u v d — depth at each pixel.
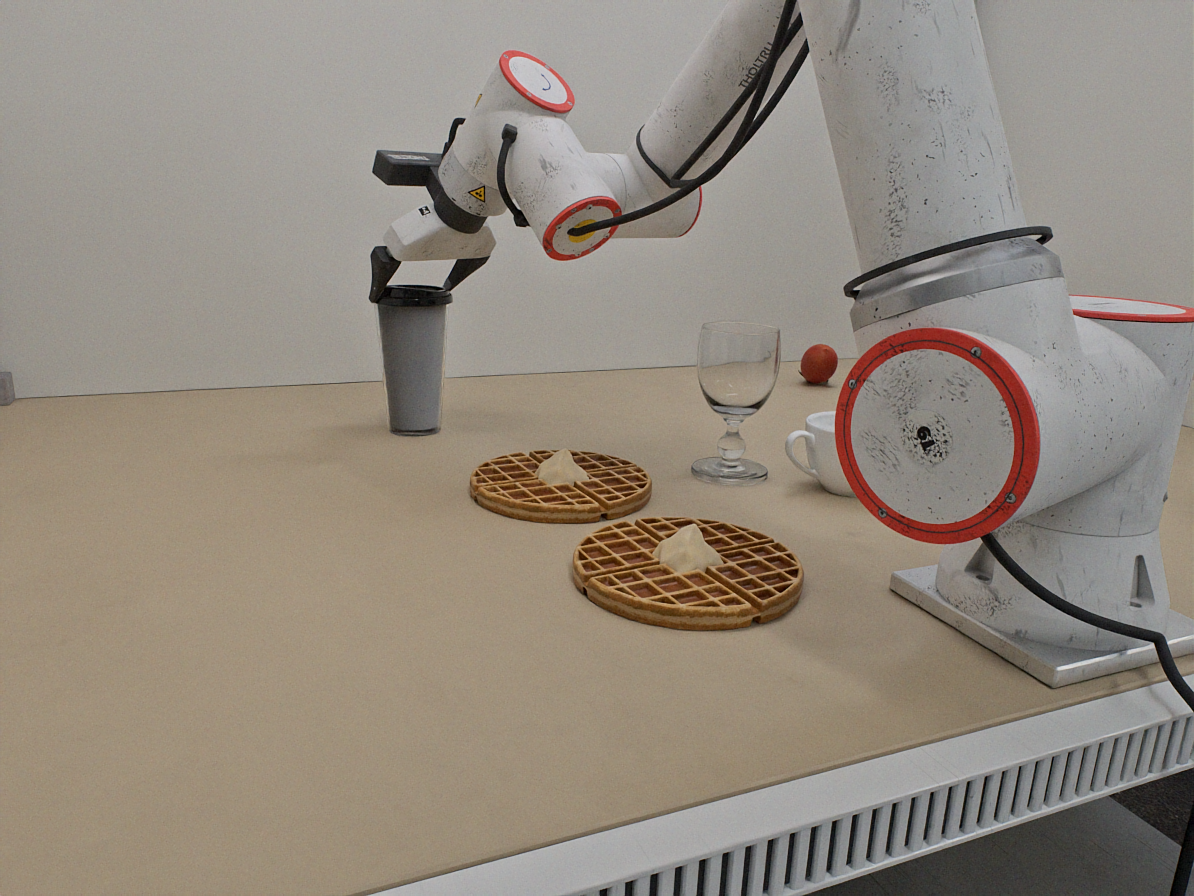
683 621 0.606
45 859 0.387
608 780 0.452
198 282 1.185
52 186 1.093
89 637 0.570
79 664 0.539
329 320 1.265
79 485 0.840
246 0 1.121
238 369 1.234
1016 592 0.586
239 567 0.679
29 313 1.119
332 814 0.421
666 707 0.518
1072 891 1.186
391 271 0.944
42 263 1.110
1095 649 0.572
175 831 0.406
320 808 0.424
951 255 0.468
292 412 1.125
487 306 1.350
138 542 0.717
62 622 0.587
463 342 1.351
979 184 0.471
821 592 0.675
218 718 0.491
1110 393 0.489
